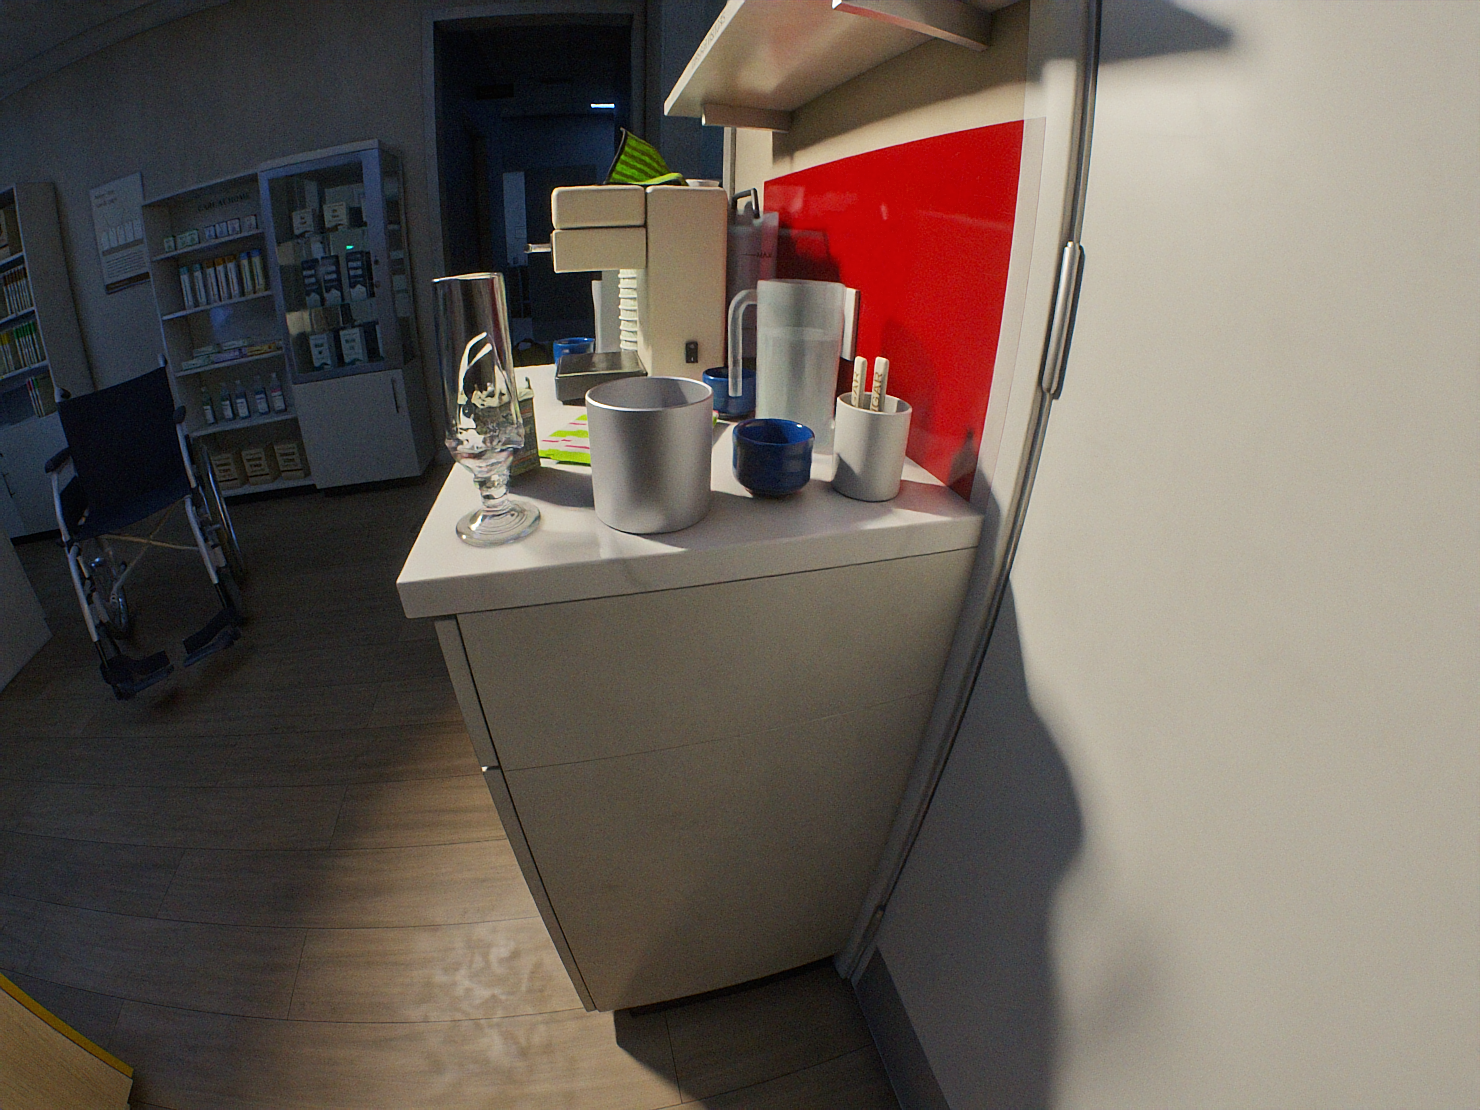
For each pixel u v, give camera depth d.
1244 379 0.222
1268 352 0.205
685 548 0.390
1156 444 0.288
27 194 1.329
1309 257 0.171
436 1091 0.624
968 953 0.503
